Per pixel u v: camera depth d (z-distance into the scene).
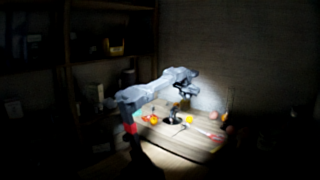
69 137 1.092
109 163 0.697
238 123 0.920
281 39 0.828
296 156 0.474
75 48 1.019
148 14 1.495
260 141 0.636
